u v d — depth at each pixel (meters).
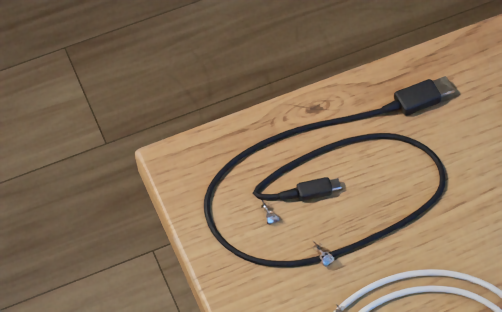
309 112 0.706
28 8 1.681
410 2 1.670
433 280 0.647
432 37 1.637
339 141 0.691
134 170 1.537
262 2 1.676
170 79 1.611
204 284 0.649
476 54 0.726
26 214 1.507
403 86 0.715
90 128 1.573
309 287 0.647
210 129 0.702
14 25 1.666
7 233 1.493
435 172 0.683
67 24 1.664
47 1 1.687
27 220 1.502
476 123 0.700
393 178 0.681
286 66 1.617
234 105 1.586
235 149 0.694
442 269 0.651
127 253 1.475
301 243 0.661
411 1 1.671
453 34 0.734
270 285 0.648
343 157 0.690
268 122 0.703
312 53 1.628
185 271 0.664
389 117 0.703
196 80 1.609
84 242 1.484
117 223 1.497
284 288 0.647
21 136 1.569
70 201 1.515
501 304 0.639
